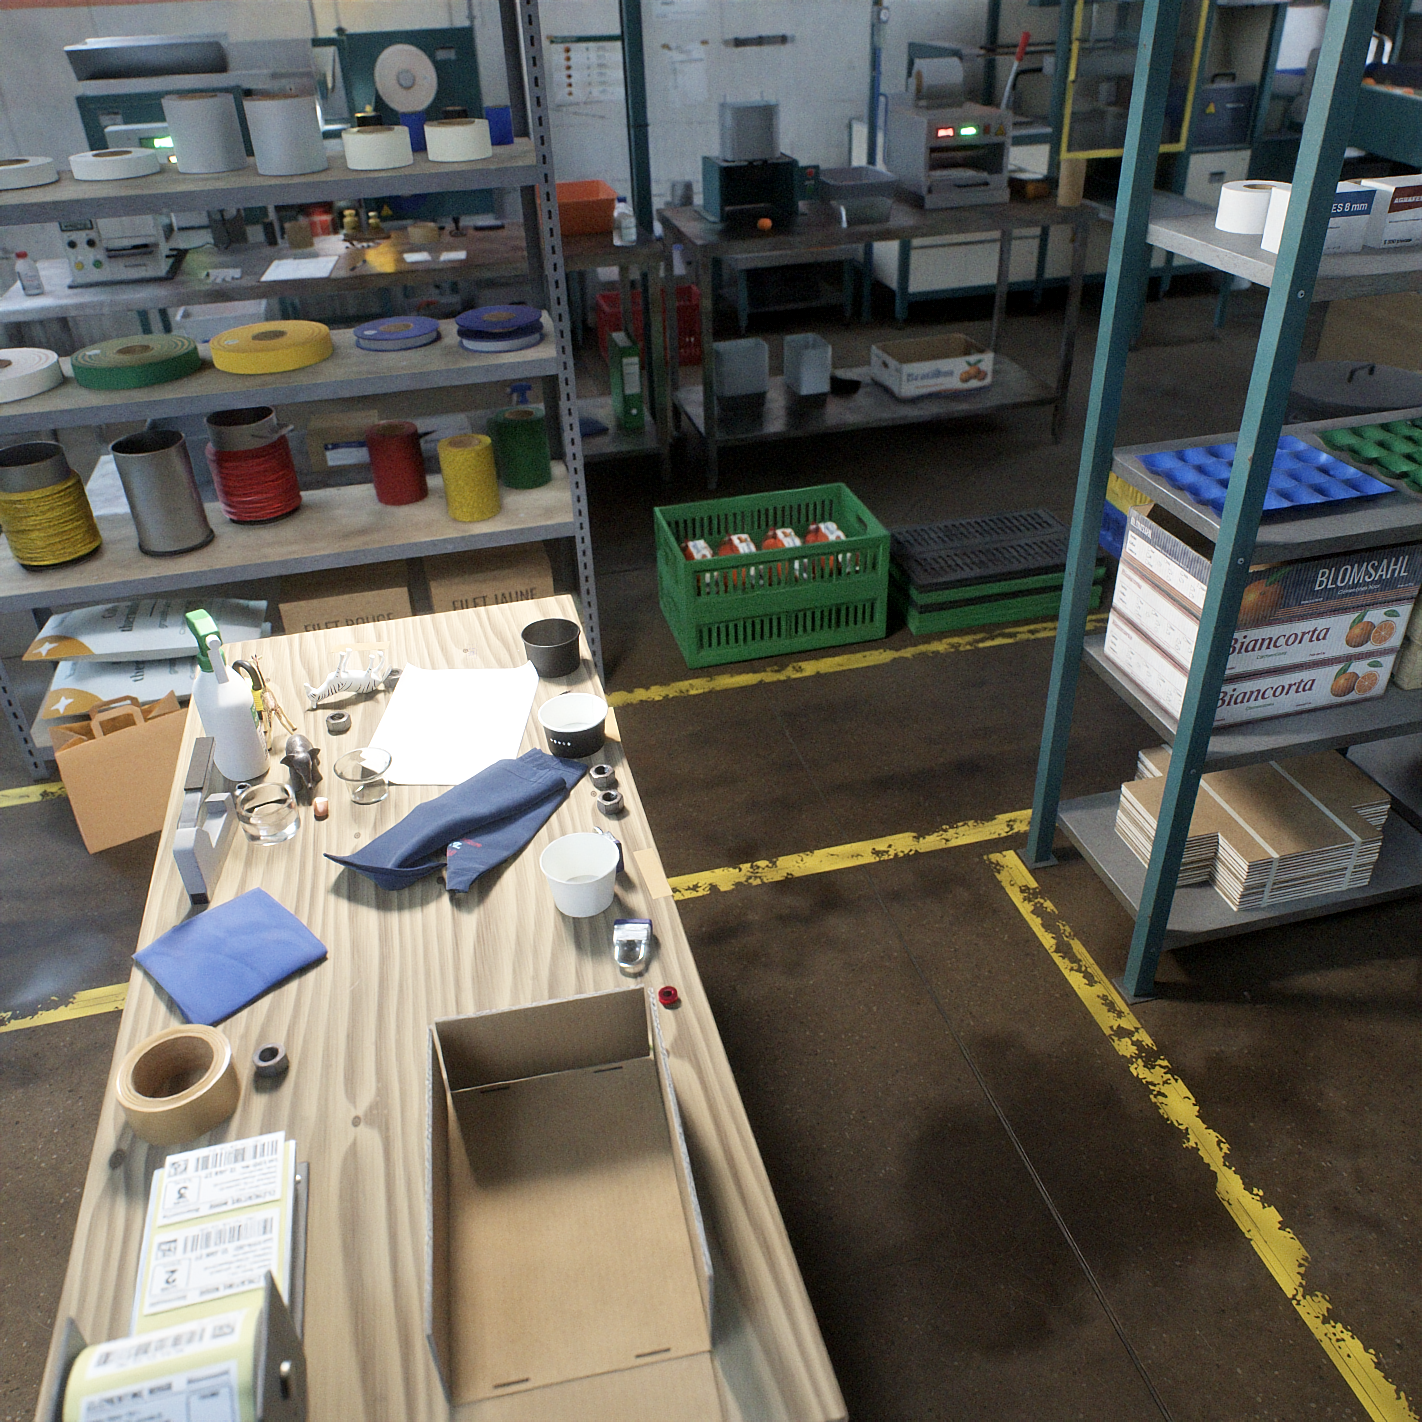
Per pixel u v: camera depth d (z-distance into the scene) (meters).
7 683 2.954
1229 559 1.843
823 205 4.577
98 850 2.854
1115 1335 1.799
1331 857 2.339
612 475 4.746
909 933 2.532
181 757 1.664
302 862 1.464
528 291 6.017
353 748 1.668
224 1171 1.049
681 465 4.810
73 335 4.323
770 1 6.253
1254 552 1.852
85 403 2.690
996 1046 2.269
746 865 2.733
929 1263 1.906
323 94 5.309
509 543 3.090
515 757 1.634
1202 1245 1.916
